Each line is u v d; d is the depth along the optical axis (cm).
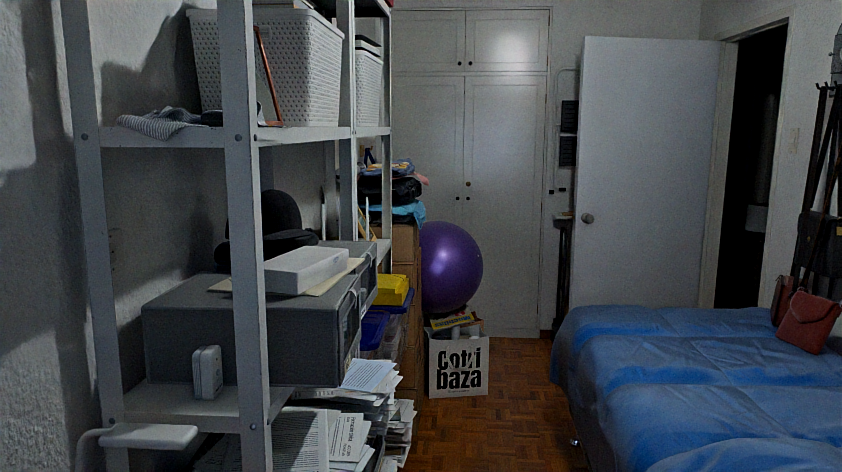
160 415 110.1
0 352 90.0
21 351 94.2
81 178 102.8
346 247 177.1
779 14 301.1
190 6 148.2
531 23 416.7
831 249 240.9
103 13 113.5
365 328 234.0
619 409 190.5
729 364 222.5
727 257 656.7
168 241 139.6
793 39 288.4
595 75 361.7
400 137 437.4
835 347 250.9
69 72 99.6
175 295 127.4
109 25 115.4
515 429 319.4
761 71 589.7
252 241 102.6
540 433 315.3
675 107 375.6
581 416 242.0
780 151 298.6
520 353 426.3
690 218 391.6
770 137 598.9
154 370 121.9
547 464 286.4
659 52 367.0
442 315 372.5
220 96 142.3
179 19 142.8
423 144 437.1
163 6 135.3
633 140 374.0
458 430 318.0
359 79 211.3
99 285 106.1
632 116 371.1
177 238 143.8
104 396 109.9
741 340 247.5
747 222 463.3
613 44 360.5
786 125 293.4
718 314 281.5
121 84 119.7
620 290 391.0
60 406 103.5
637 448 170.1
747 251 463.9
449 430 318.0
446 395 356.6
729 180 654.7
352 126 183.9
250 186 100.9
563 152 423.2
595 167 372.3
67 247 104.6
